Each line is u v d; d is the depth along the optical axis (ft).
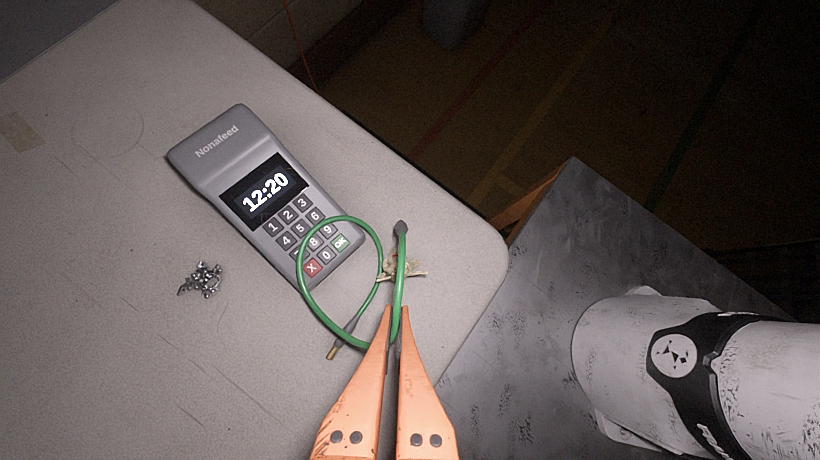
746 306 1.232
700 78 4.448
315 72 3.522
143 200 0.902
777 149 4.291
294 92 1.034
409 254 0.947
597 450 1.049
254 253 0.899
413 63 3.992
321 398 0.830
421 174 1.017
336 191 0.969
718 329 0.732
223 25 1.069
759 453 0.620
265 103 1.014
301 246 0.790
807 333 0.605
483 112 3.930
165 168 0.930
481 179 3.707
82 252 0.852
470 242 0.976
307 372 0.841
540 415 1.056
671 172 4.013
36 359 0.783
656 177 3.975
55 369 0.783
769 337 0.646
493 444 1.019
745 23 4.805
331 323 0.753
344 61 3.858
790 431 0.556
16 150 0.897
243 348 0.838
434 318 0.910
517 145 3.866
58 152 0.908
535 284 1.162
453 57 4.080
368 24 3.778
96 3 1.029
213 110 0.989
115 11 1.035
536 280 1.166
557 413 1.063
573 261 1.199
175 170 0.932
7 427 0.745
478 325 1.104
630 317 0.997
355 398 0.386
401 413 0.370
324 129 1.014
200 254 0.883
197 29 1.051
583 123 4.052
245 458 0.781
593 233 1.236
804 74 4.686
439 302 0.922
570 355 1.114
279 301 0.876
